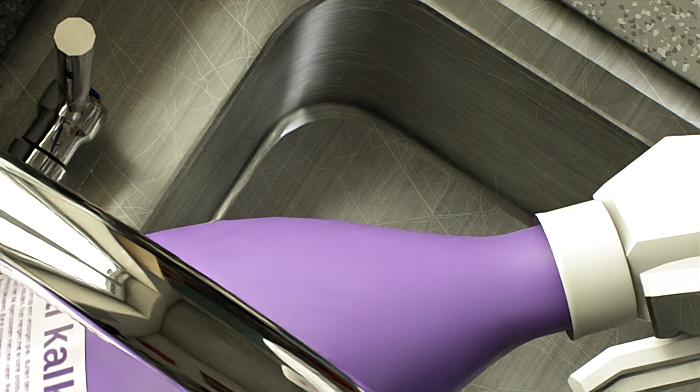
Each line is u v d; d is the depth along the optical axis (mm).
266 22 669
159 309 296
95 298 299
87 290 299
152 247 304
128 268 298
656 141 663
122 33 668
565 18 668
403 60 739
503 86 694
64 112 599
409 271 354
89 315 302
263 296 353
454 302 351
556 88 666
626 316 357
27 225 305
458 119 767
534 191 795
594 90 666
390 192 835
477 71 696
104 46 667
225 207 832
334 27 714
